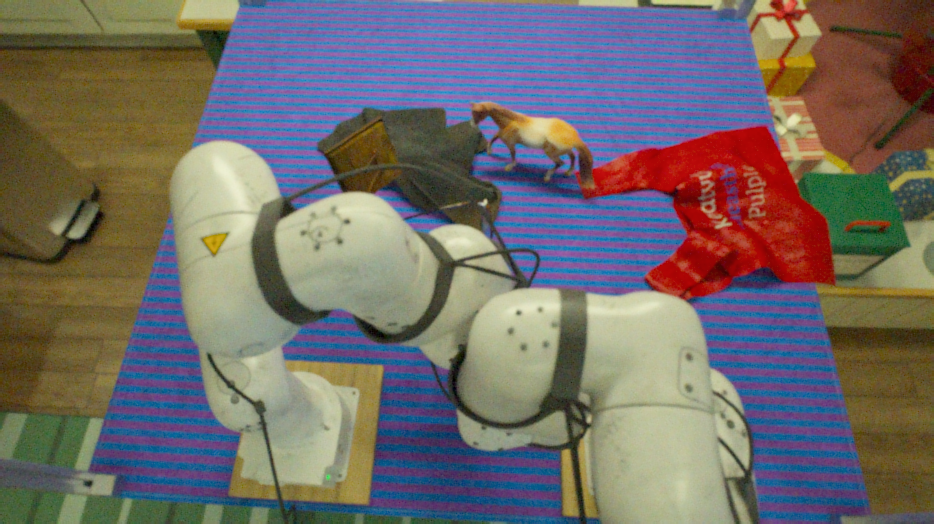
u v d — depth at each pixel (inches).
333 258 13.18
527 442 22.12
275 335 14.34
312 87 41.84
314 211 13.74
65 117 81.12
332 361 32.43
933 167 55.77
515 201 37.14
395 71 42.45
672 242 35.64
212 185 14.85
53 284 69.10
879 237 48.56
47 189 65.75
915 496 57.10
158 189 75.23
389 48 43.55
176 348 32.88
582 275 34.68
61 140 79.22
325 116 40.57
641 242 35.66
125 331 66.23
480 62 42.77
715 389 19.73
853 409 61.15
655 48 43.24
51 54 86.92
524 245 35.66
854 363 63.45
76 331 66.30
